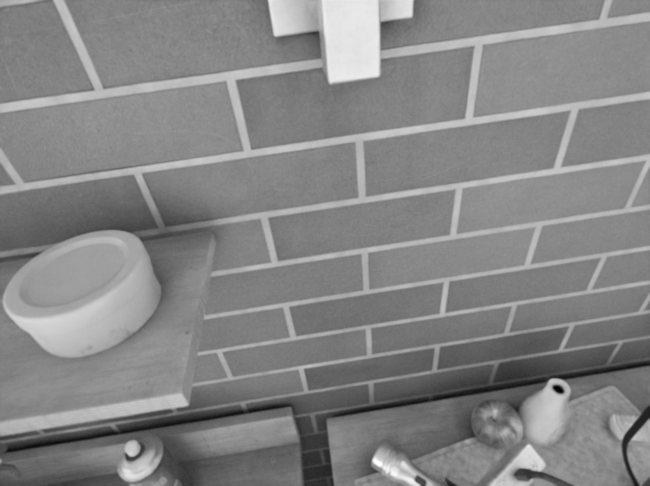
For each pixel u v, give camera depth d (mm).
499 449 605
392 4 294
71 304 290
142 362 304
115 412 284
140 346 317
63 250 349
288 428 673
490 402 626
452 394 725
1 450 492
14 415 279
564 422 586
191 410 658
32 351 324
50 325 285
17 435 645
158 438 587
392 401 716
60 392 290
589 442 621
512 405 684
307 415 712
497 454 621
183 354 306
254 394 649
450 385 704
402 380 675
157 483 571
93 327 300
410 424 677
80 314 287
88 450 642
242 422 649
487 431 599
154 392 282
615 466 591
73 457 651
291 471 674
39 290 312
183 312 341
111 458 667
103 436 677
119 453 660
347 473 626
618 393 677
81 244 355
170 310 345
